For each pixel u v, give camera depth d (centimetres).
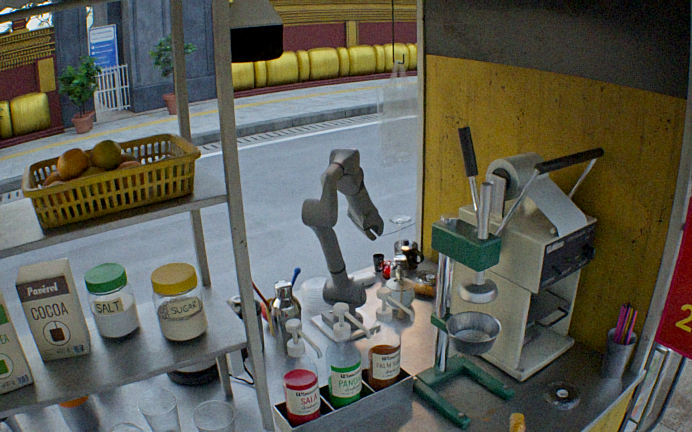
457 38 151.4
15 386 71.0
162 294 84.9
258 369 90.7
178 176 76.8
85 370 79.0
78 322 80.9
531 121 136.1
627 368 122.5
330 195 119.1
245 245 81.8
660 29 95.1
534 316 125.0
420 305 160.9
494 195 121.8
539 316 124.8
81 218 69.9
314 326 151.5
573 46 117.6
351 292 143.4
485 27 140.8
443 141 168.9
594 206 124.5
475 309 131.9
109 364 81.3
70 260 376.1
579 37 115.2
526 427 107.5
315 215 118.2
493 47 140.5
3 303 67.9
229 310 99.5
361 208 148.4
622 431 144.0
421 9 159.9
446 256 113.1
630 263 117.8
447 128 165.8
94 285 83.5
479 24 142.4
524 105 136.8
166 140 91.3
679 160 100.0
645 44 99.8
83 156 73.7
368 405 114.4
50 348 79.6
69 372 77.9
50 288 76.7
